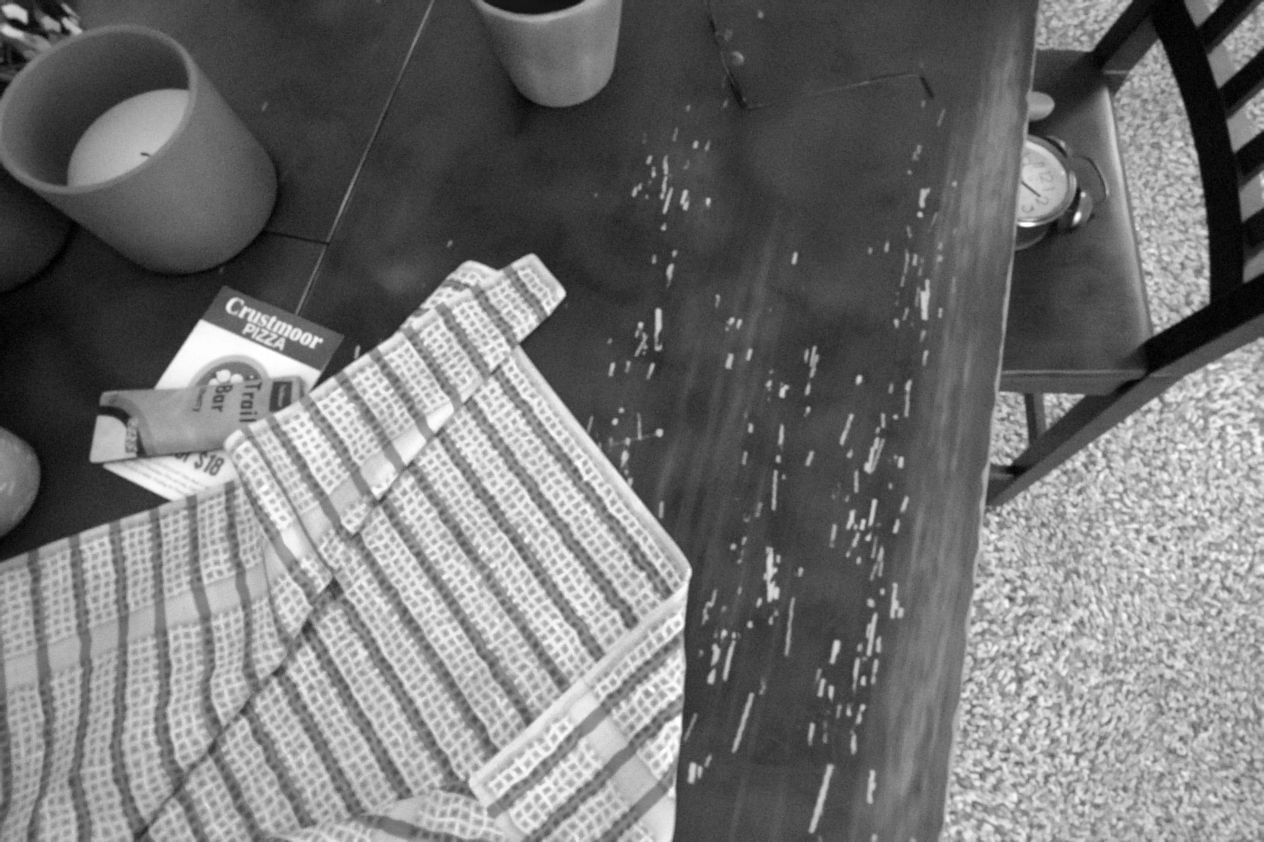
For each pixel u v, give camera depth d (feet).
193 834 1.380
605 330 1.654
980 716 4.085
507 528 1.522
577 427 1.579
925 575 1.448
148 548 1.555
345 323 1.701
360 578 1.509
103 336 1.732
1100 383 2.689
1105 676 4.107
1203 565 4.254
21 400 1.694
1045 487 4.449
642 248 1.712
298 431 1.570
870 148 1.758
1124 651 4.140
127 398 1.637
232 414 1.591
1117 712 4.047
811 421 1.559
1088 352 2.563
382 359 1.628
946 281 1.639
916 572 1.451
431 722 1.415
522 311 1.643
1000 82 1.794
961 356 1.583
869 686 1.393
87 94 1.672
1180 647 4.128
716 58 1.869
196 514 1.562
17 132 1.558
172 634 1.470
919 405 1.555
